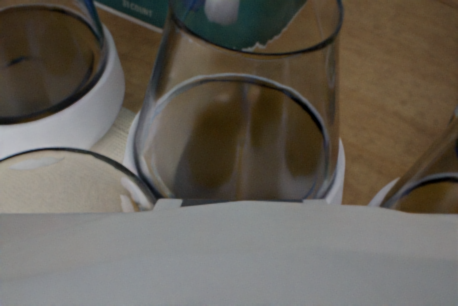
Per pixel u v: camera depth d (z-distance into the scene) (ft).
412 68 1.181
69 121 0.861
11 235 0.217
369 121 1.092
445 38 1.246
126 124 1.044
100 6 1.201
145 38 1.167
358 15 1.257
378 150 1.058
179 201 0.404
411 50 1.211
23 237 0.215
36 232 0.221
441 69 1.189
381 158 1.049
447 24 1.275
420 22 1.267
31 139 0.849
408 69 1.178
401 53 1.203
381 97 1.128
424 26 1.261
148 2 1.118
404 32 1.241
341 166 0.830
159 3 1.105
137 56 1.138
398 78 1.161
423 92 1.147
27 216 0.242
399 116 1.106
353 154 1.048
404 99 1.131
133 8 1.152
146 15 1.149
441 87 1.160
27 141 0.849
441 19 1.283
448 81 1.172
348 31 1.224
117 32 1.172
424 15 1.283
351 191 1.006
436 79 1.171
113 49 0.921
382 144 1.066
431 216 0.240
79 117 0.870
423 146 1.072
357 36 1.218
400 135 1.081
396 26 1.250
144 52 1.145
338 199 0.832
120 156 1.008
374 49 1.201
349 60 1.175
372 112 1.105
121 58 1.133
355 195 1.003
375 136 1.074
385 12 1.273
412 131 1.089
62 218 0.239
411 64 1.187
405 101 1.129
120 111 1.058
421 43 1.227
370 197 1.003
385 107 1.115
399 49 1.209
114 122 1.045
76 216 0.241
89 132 0.902
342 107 1.105
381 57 1.190
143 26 1.186
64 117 0.850
